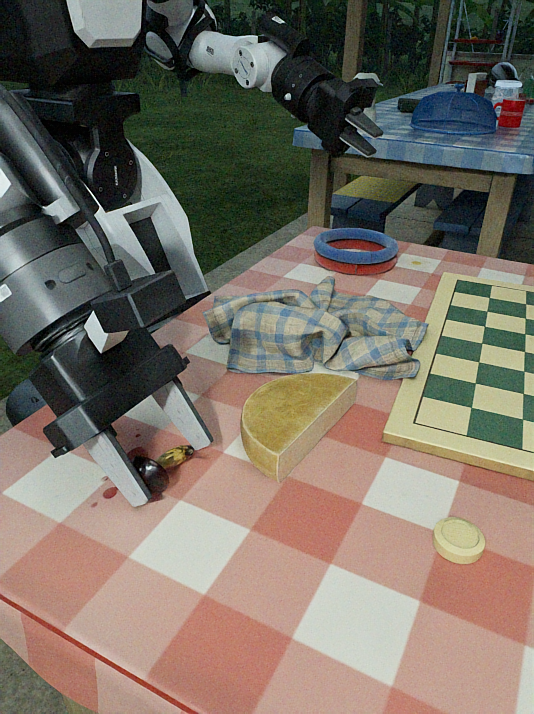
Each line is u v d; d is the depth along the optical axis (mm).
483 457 452
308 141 1949
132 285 353
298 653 320
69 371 378
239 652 320
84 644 325
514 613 343
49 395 395
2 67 747
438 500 426
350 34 3214
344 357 575
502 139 1845
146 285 339
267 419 462
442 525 390
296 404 480
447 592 356
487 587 359
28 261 371
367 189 2468
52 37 685
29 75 733
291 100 906
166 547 383
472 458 456
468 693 301
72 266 383
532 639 328
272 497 426
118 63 777
